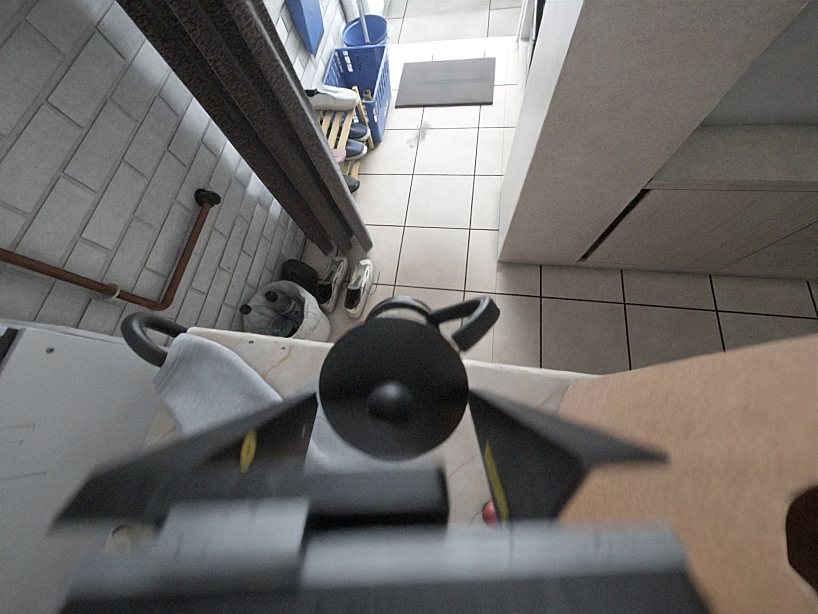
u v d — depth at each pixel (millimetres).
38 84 578
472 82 1803
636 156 762
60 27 602
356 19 1773
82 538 450
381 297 1431
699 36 519
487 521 321
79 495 55
